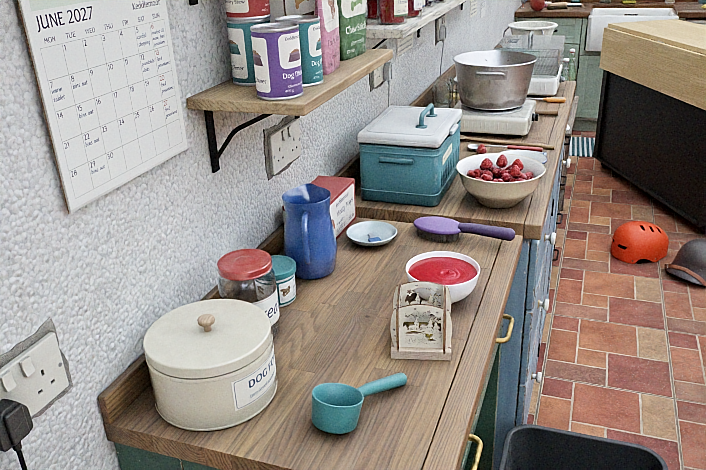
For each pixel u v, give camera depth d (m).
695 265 3.017
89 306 0.945
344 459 0.909
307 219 1.274
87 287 0.936
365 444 0.934
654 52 3.634
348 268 1.410
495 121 2.169
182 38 1.083
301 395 1.036
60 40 0.821
